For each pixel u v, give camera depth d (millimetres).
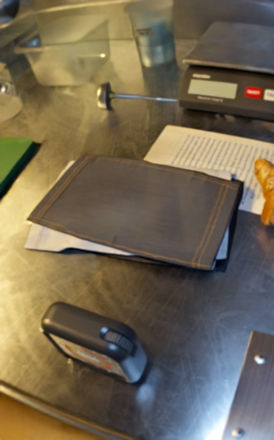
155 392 300
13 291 393
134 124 554
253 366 295
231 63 510
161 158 491
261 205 411
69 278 393
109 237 394
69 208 439
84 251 413
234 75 514
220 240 372
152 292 365
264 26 598
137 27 605
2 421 1132
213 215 396
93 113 595
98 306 365
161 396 296
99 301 369
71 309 281
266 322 323
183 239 381
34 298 383
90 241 401
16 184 511
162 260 371
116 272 388
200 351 317
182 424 277
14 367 334
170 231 392
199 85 531
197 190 423
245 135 496
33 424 1118
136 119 562
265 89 494
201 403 286
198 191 422
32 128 601
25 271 409
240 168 455
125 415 290
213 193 416
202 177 435
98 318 273
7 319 371
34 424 1118
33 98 674
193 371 306
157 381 306
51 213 438
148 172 457
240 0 625
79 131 568
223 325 329
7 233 452
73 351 300
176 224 397
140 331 340
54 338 291
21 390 318
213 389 292
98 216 421
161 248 375
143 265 388
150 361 319
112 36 798
